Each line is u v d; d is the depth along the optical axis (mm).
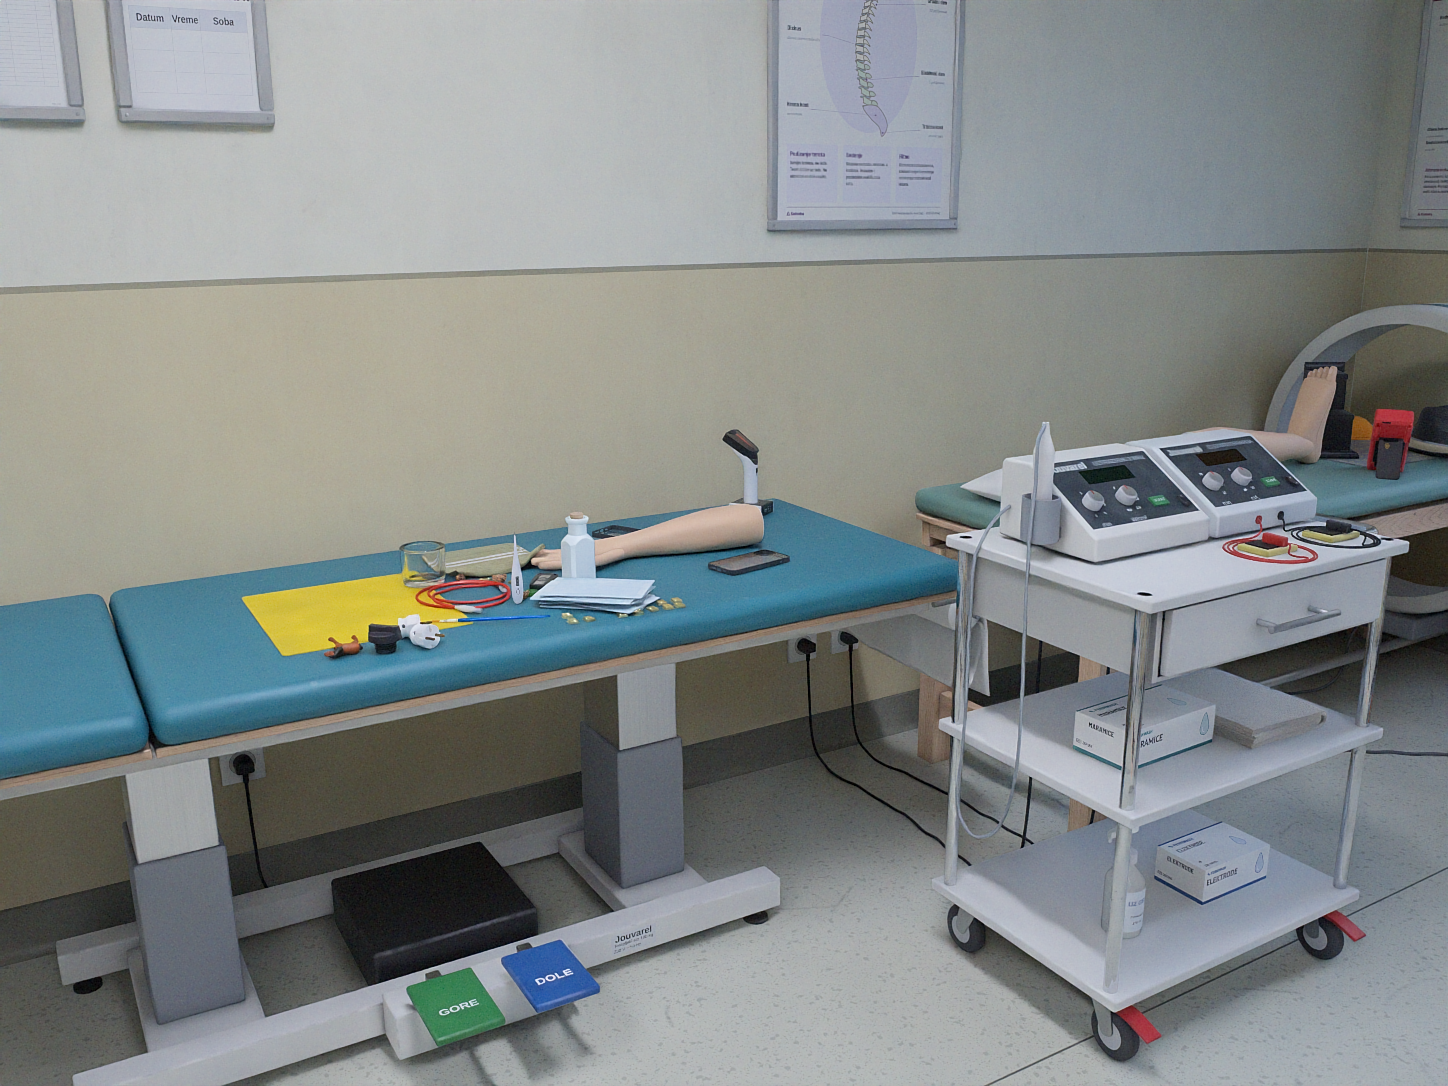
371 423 2439
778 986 2225
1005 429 3300
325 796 2556
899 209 2965
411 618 1929
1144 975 2010
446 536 2569
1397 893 2504
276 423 2346
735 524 2414
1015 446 3332
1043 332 3295
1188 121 3403
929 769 3095
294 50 2220
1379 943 2332
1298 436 3195
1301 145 3665
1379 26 3734
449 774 2689
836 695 3200
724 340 2804
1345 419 3287
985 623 2564
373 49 2289
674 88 2611
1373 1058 2011
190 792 1956
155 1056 1899
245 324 2280
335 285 2347
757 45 2687
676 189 2664
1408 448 3377
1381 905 2461
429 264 2429
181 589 2204
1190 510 2065
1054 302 3292
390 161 2349
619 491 2752
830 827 2805
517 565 2093
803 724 3161
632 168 2602
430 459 2516
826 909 2472
